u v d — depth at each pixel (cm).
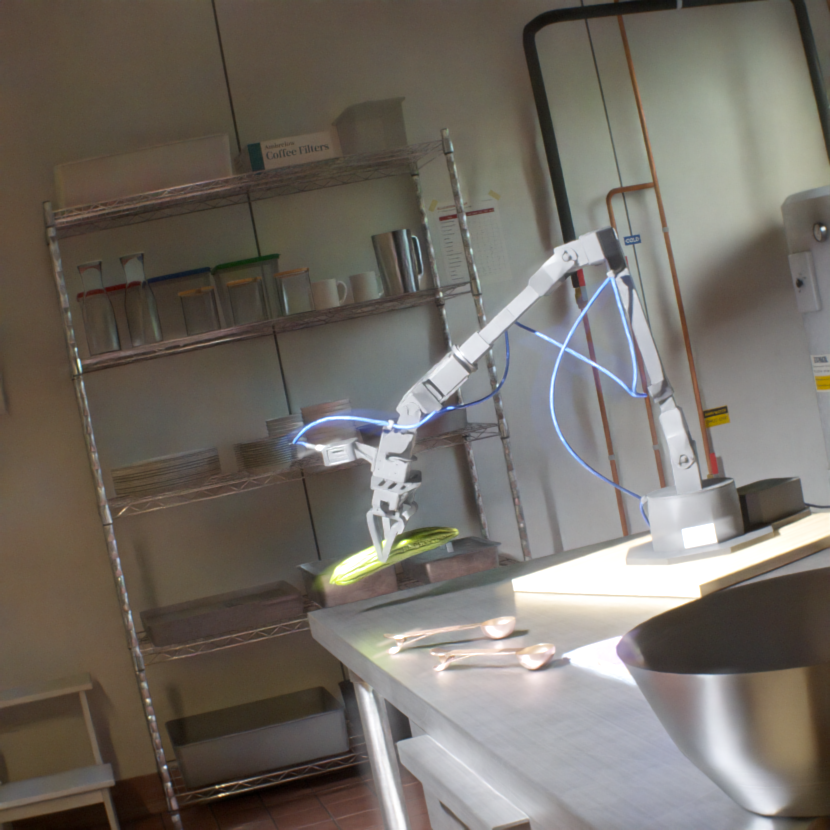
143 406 458.1
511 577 222.6
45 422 450.9
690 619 115.0
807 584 117.0
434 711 151.6
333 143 471.7
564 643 169.8
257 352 466.4
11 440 448.4
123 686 456.6
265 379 467.0
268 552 467.3
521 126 486.2
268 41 466.6
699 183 501.1
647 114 496.7
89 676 437.1
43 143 450.1
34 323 450.0
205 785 461.6
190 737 457.1
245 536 465.6
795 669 89.1
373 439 445.1
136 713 457.5
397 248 440.1
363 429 448.3
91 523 454.3
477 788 136.5
